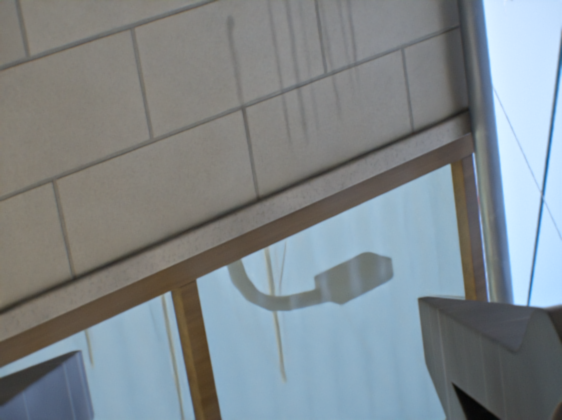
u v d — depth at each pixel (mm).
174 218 2814
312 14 2952
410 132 3195
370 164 3111
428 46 3185
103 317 2782
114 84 2670
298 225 3068
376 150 3131
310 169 3022
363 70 3071
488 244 3348
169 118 2765
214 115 2834
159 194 2781
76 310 2738
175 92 2764
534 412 148
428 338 202
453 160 3345
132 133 2716
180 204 2818
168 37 2731
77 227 2672
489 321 175
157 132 2753
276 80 2921
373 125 3118
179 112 2778
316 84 2992
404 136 3185
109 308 2787
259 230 3000
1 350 2645
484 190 3300
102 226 2708
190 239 2830
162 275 2857
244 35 2848
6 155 2549
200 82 2798
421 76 3187
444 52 3221
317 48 2977
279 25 2901
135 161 2731
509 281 3381
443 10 3197
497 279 3371
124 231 2743
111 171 2700
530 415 150
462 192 3399
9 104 2535
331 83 3018
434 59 3205
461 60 3262
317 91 2997
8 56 2517
